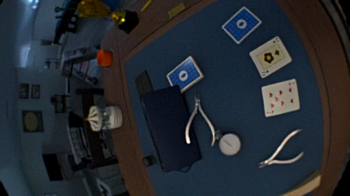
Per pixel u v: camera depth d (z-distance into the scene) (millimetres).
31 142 2159
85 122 635
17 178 693
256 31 266
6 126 861
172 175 393
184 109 356
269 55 249
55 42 3588
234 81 302
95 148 625
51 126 2933
